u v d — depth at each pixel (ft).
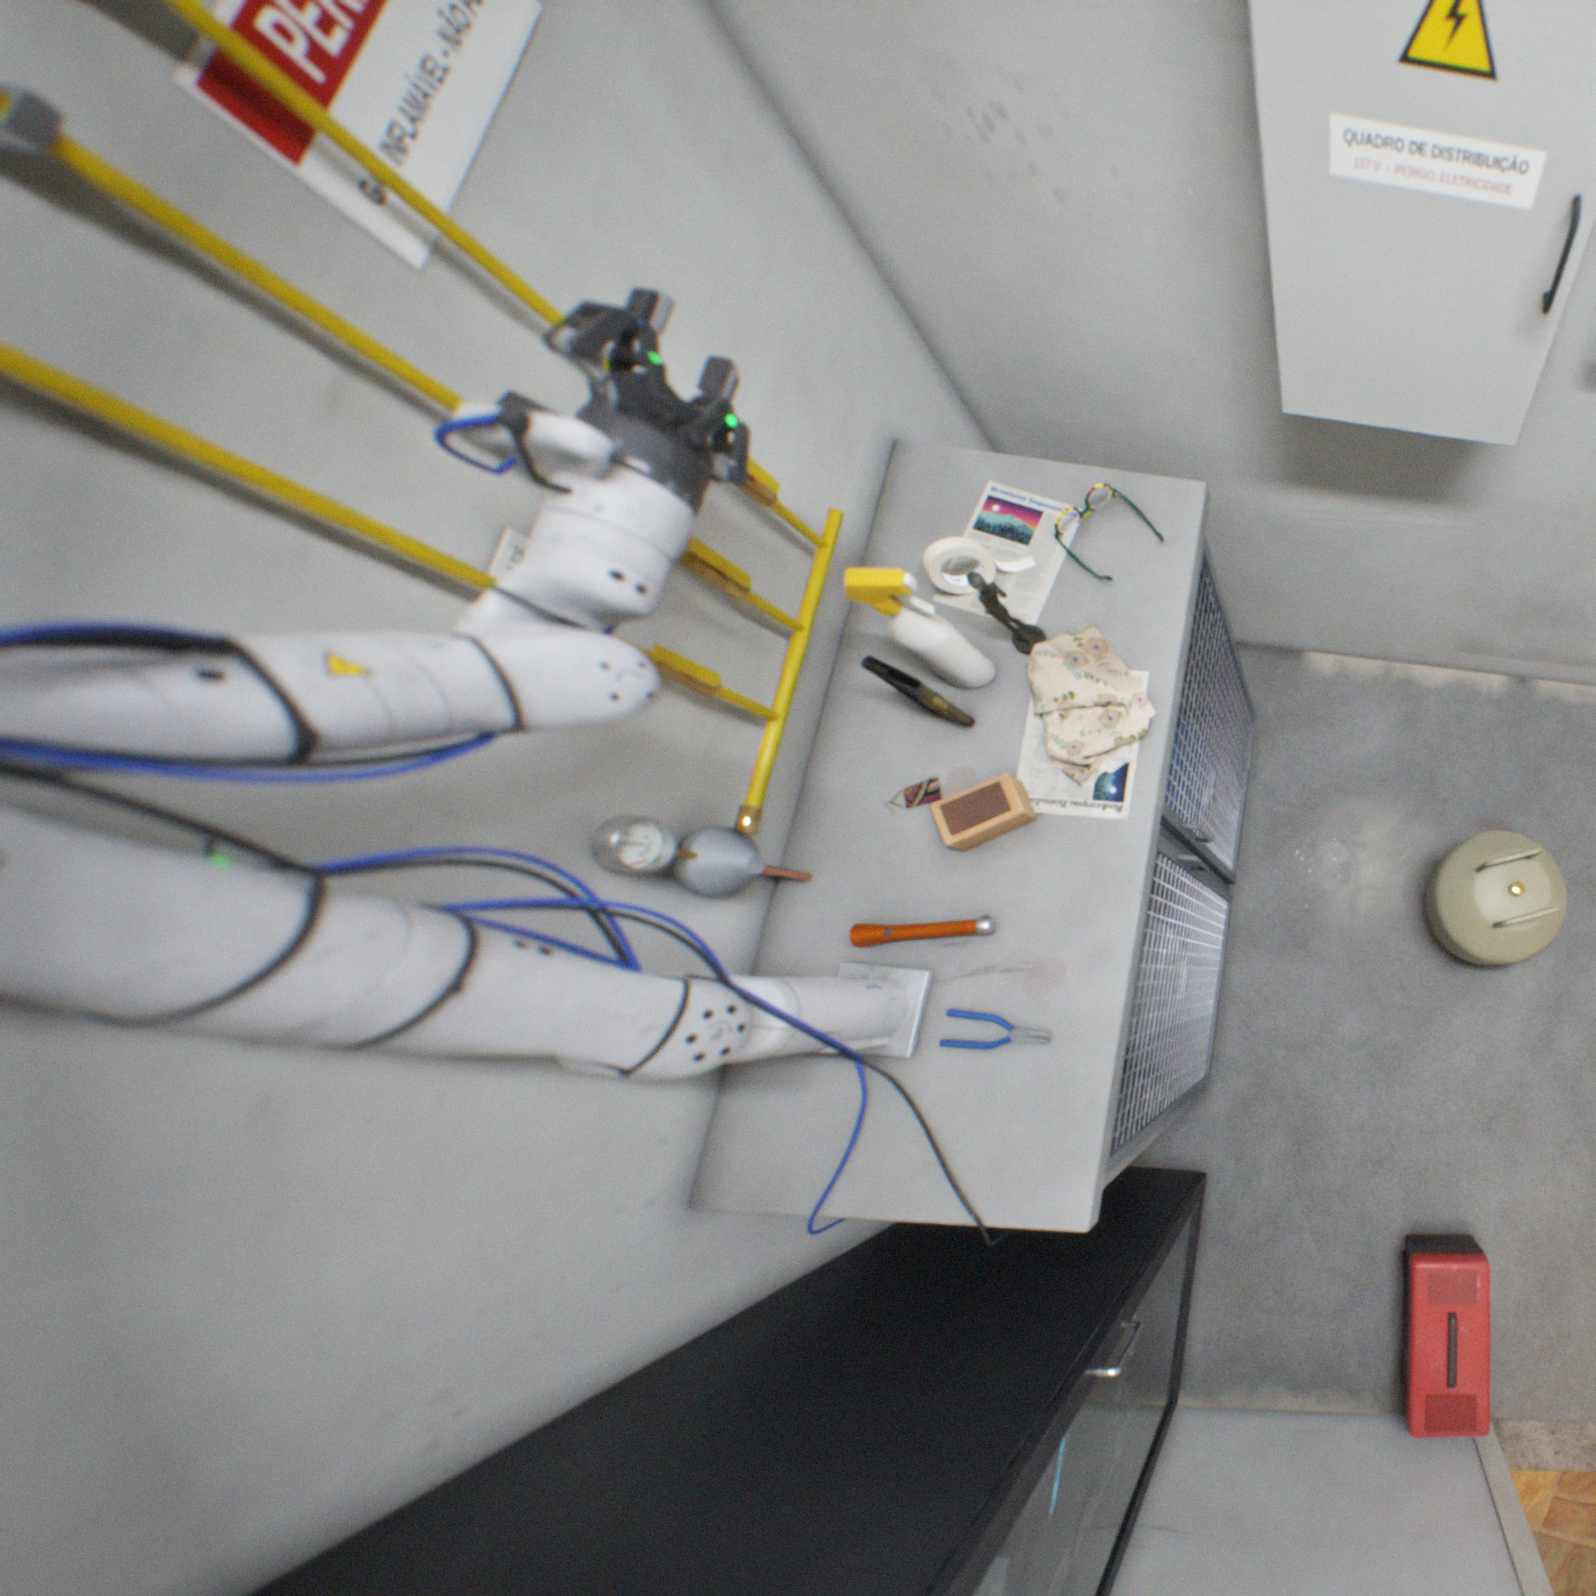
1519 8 1.857
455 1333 1.950
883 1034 2.711
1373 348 2.897
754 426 2.599
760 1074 2.745
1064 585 3.278
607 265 2.063
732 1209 2.644
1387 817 6.259
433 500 1.733
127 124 1.270
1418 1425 4.795
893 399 3.319
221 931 1.031
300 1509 1.674
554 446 1.444
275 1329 1.604
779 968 2.829
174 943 0.991
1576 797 6.471
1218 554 5.092
